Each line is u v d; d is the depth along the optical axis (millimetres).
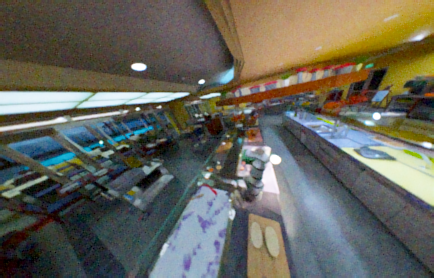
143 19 769
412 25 1342
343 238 1025
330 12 706
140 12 713
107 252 1320
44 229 1849
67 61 1043
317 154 1958
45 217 2052
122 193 1432
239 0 475
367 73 2699
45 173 2111
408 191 784
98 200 2287
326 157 1752
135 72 1618
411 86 2915
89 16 669
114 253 1294
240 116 2075
